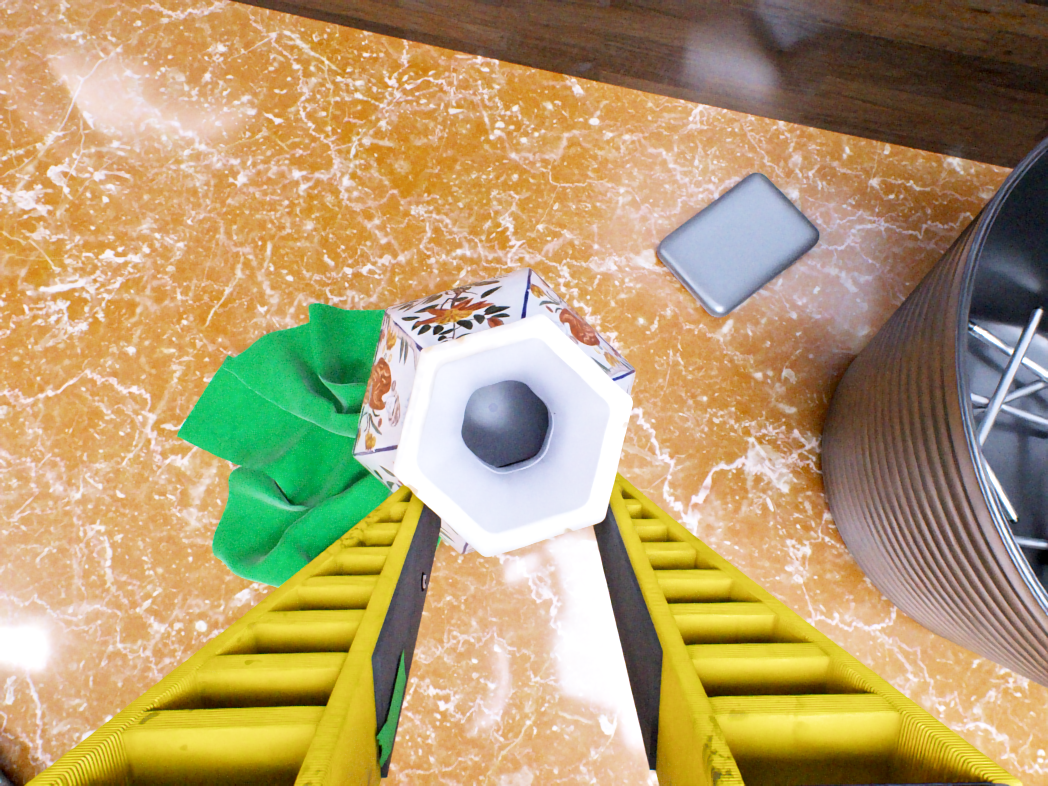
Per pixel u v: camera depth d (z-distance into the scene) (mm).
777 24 487
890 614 481
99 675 466
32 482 497
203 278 537
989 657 392
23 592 478
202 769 77
